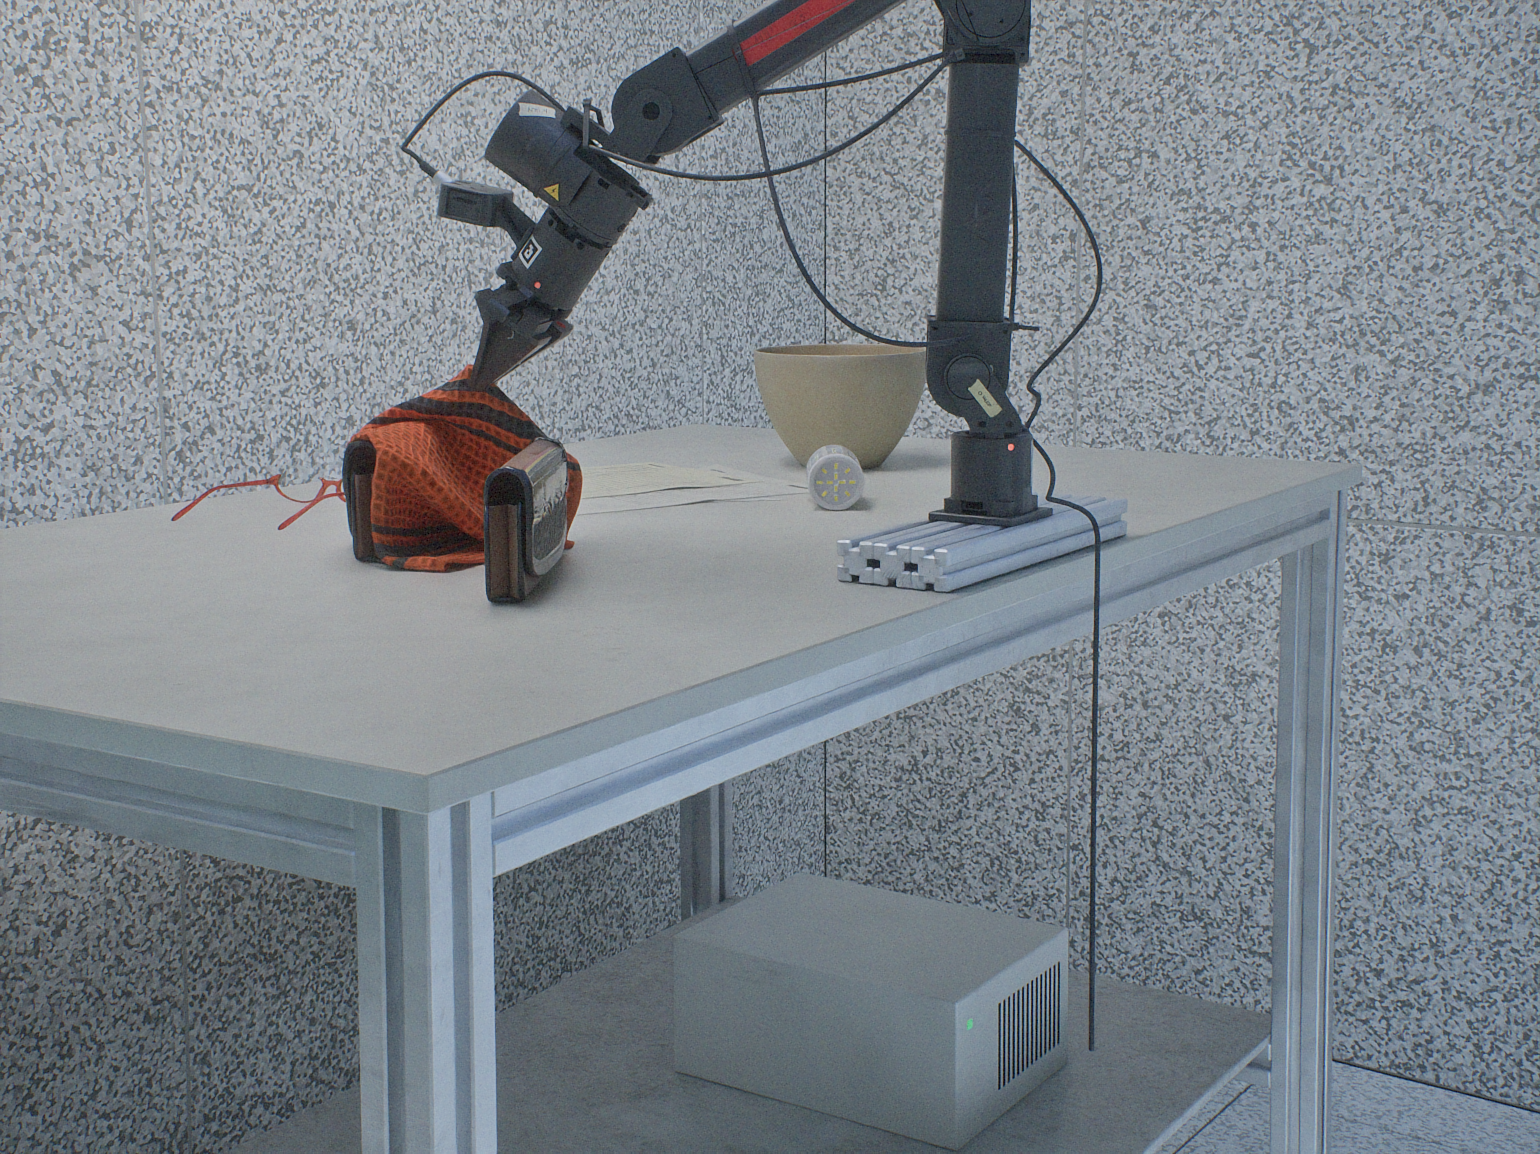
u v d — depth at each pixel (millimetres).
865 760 3085
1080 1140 1953
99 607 1410
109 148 1993
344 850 1035
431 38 2327
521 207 2469
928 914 2140
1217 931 2794
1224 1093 2625
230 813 1093
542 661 1228
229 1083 2215
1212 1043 2175
